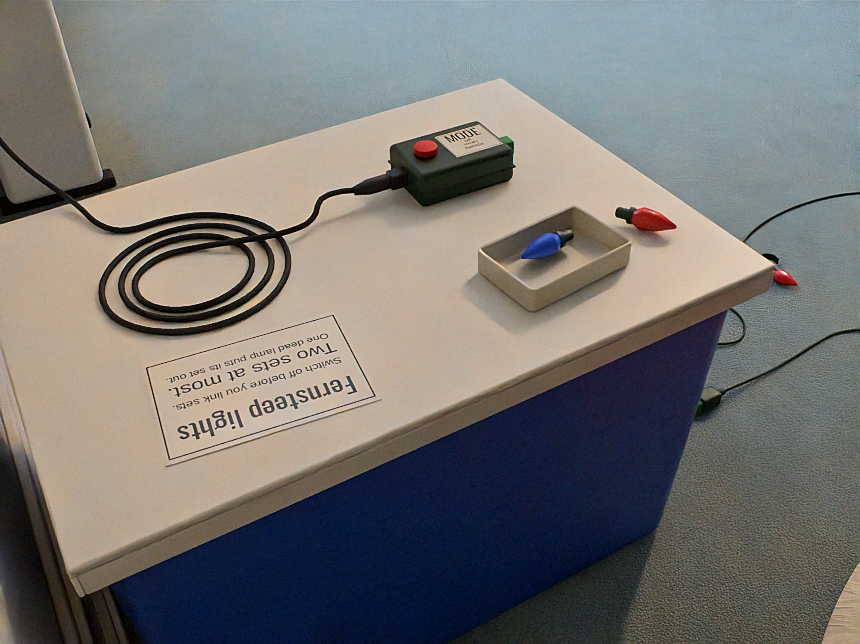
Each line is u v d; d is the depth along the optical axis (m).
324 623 0.508
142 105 1.240
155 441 0.422
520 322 0.479
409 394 0.440
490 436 0.480
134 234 0.554
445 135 0.586
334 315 0.487
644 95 1.215
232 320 0.483
